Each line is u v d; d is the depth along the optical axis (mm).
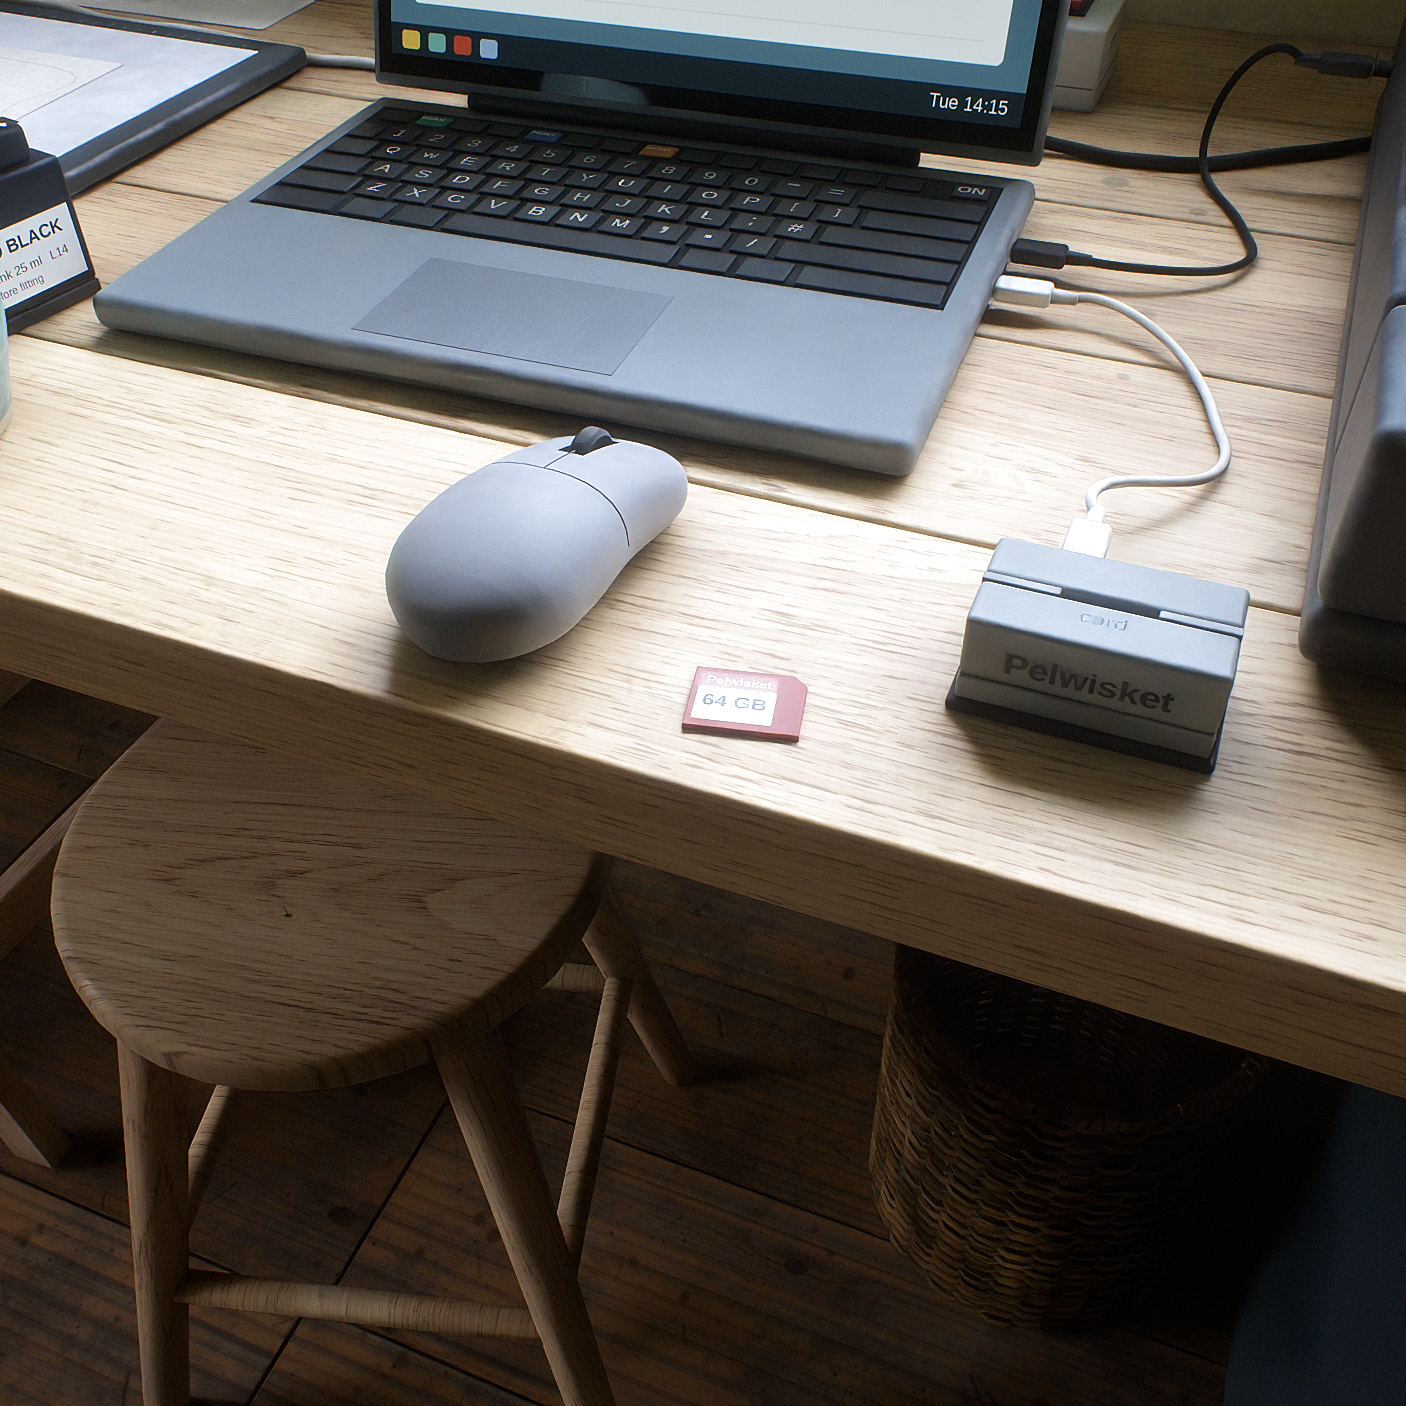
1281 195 634
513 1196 759
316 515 459
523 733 382
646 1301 1012
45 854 1048
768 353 501
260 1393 969
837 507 459
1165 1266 985
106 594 429
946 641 409
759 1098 1132
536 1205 769
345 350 512
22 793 1392
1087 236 605
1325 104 713
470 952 688
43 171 536
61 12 804
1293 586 426
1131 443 485
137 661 427
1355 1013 327
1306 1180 876
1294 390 512
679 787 368
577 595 391
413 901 714
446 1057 705
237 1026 657
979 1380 970
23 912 1039
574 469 411
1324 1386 709
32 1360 987
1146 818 357
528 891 716
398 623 399
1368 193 586
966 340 515
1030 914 348
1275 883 341
